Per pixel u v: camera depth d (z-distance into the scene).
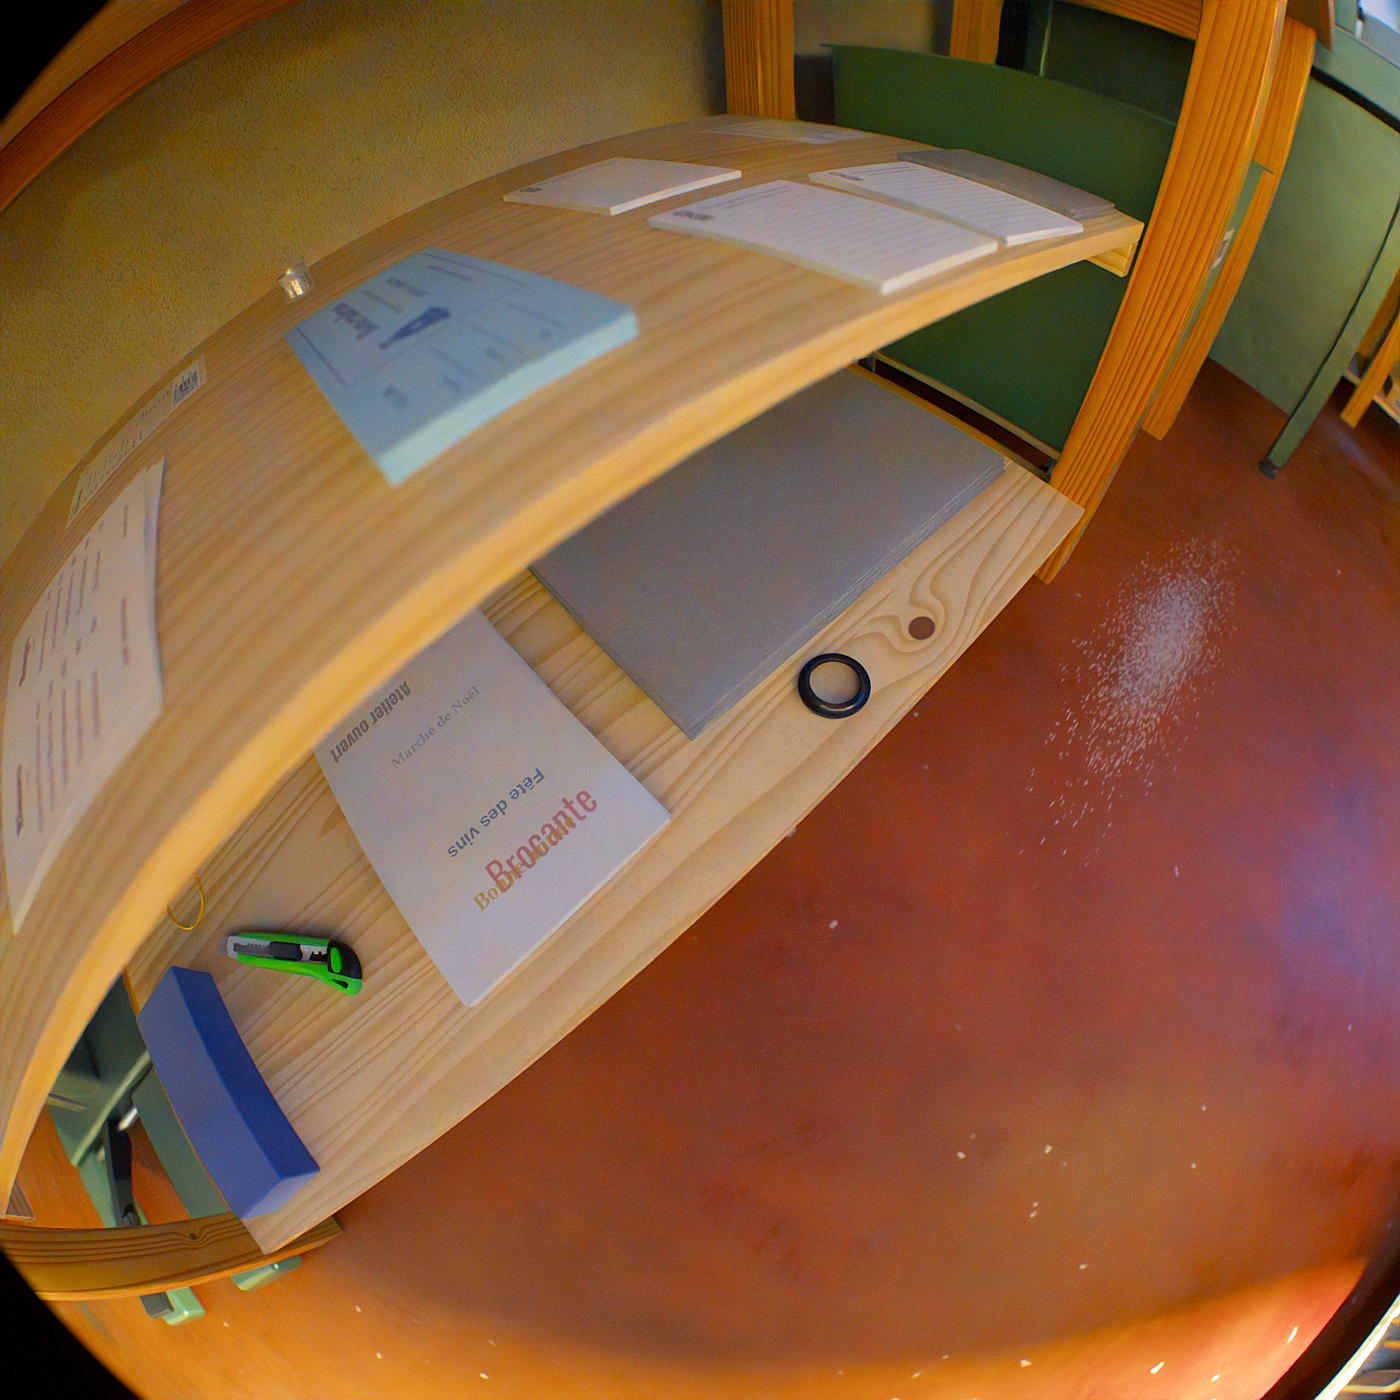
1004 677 0.638
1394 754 0.561
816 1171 0.409
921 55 0.344
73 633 0.135
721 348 0.179
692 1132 0.429
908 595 0.520
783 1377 0.286
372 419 0.154
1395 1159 0.263
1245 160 0.207
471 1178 0.391
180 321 0.282
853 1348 0.304
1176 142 0.233
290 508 0.154
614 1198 0.394
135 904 0.095
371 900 0.395
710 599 0.503
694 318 0.191
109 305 0.201
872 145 0.366
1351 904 0.472
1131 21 0.364
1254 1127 0.368
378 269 0.269
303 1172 0.255
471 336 0.175
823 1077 0.454
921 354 0.709
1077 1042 0.451
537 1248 0.359
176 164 0.162
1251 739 0.589
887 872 0.543
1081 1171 0.384
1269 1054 0.408
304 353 0.192
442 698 0.466
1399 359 0.966
